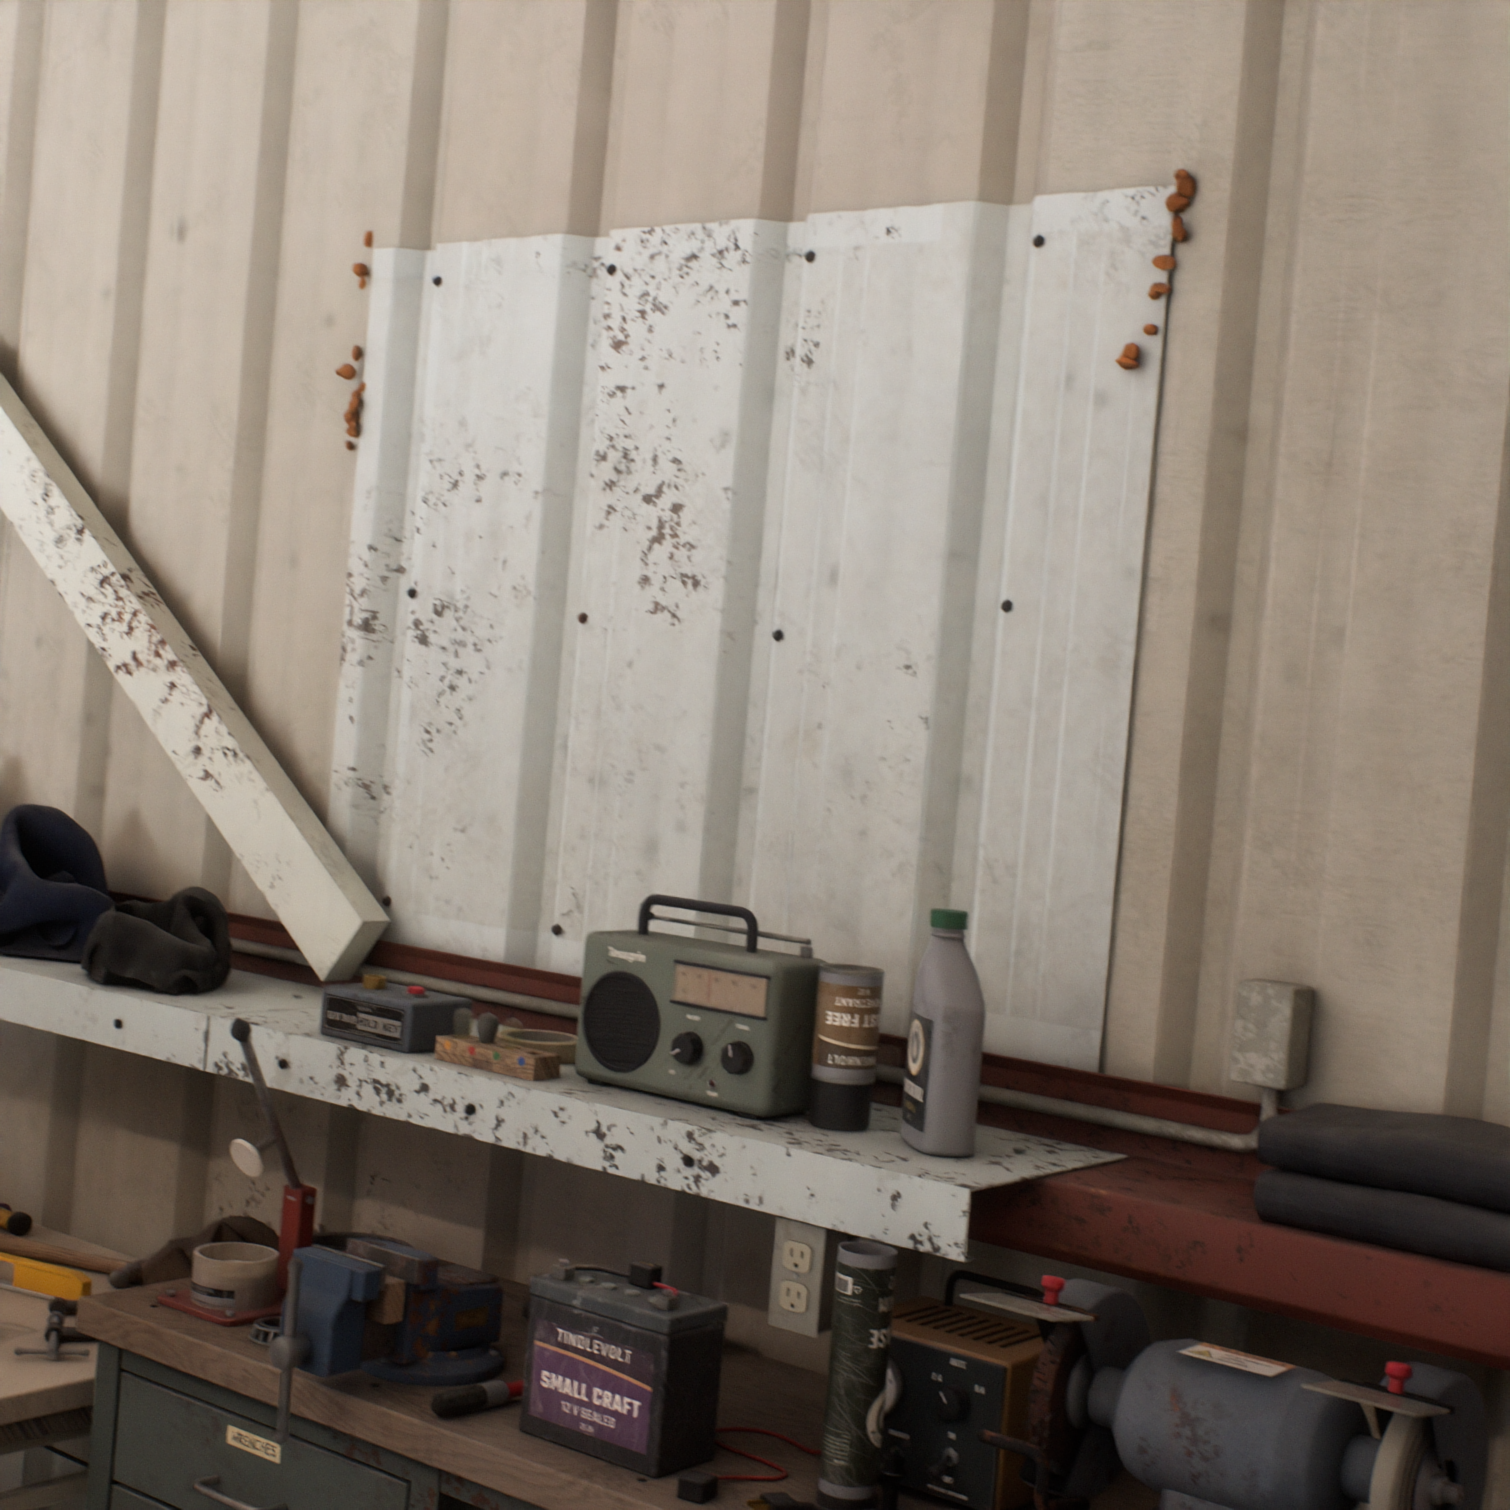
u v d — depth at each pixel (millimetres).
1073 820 2439
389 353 3110
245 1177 3244
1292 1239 2065
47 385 3592
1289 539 2310
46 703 3556
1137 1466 1953
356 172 3168
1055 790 2454
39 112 3673
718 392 2756
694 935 2749
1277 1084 2240
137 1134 3384
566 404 2928
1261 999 2254
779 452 2737
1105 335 2436
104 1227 3432
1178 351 2393
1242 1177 2307
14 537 3623
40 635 3572
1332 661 2282
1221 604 2378
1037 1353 2157
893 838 2578
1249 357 2374
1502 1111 2191
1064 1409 2020
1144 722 2402
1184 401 2386
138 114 3485
